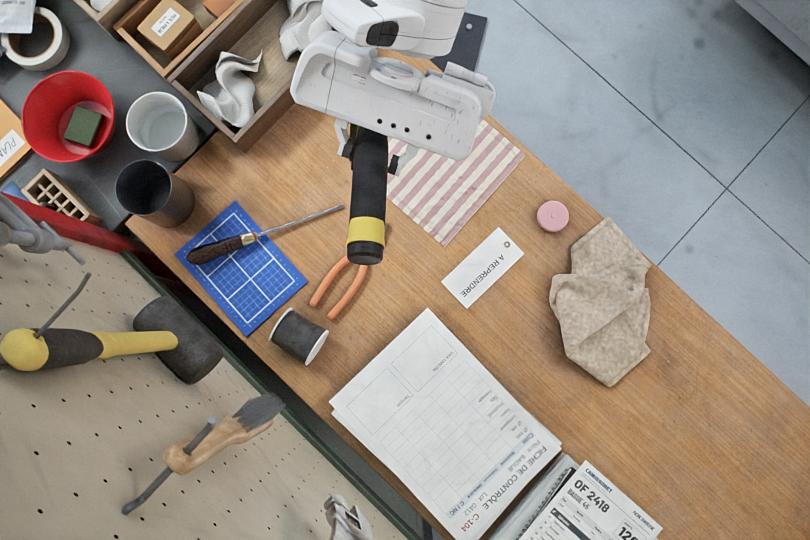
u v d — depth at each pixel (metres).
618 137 1.871
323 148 0.986
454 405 0.915
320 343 0.922
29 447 0.384
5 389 0.415
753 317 1.811
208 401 0.717
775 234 1.837
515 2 1.918
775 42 1.901
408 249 0.969
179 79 0.949
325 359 0.951
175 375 0.702
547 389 0.945
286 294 0.959
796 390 1.788
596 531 0.861
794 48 1.737
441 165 0.981
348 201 0.977
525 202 0.976
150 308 0.692
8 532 0.313
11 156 0.980
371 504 0.902
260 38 1.001
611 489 0.866
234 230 0.970
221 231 0.970
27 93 0.999
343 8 0.526
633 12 1.913
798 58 1.895
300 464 0.795
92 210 0.967
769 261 1.828
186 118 0.915
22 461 0.368
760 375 0.945
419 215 0.973
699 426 0.938
